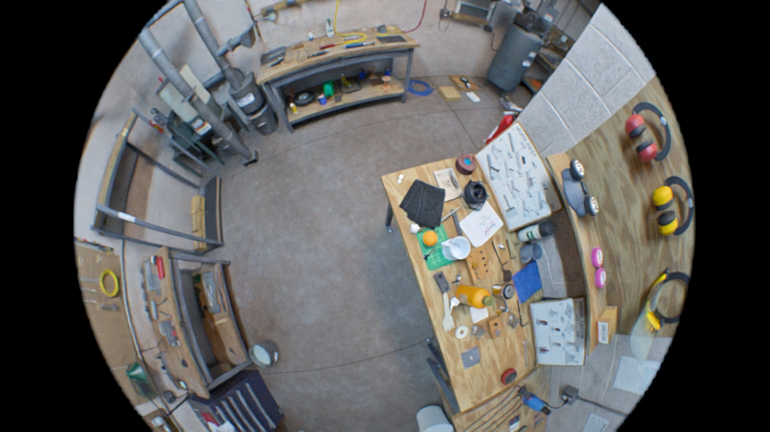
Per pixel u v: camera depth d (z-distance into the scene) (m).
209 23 0.452
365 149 1.903
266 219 1.709
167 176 1.157
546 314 0.645
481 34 1.481
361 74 1.836
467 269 0.769
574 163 0.369
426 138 1.962
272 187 1.785
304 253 1.653
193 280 1.308
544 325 0.650
